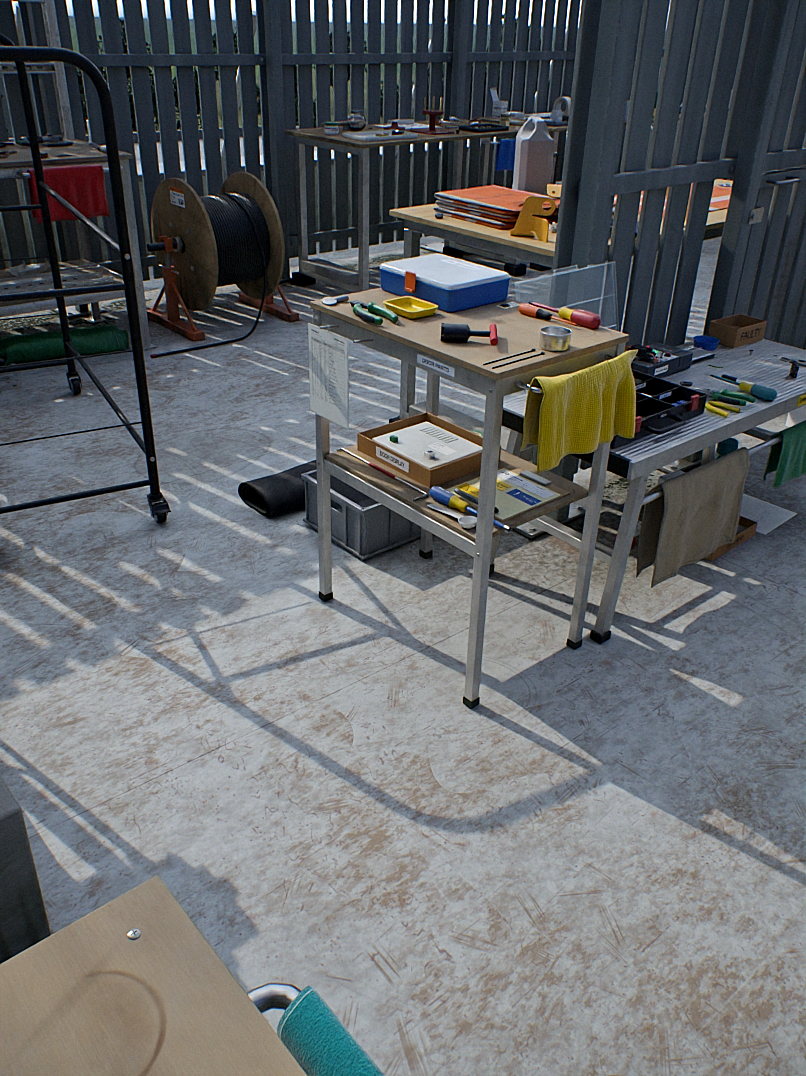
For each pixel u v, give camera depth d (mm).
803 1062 1422
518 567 2653
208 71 4683
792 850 1777
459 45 5510
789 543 2814
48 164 3663
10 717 2048
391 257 5938
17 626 2345
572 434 1840
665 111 2561
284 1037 720
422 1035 1439
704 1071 1404
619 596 2533
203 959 690
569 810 1848
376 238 5772
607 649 2320
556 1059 1413
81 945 698
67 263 4352
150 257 4831
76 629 2339
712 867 1735
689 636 2378
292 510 2920
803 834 1812
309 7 4901
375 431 2304
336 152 5346
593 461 2074
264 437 3411
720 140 2775
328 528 2373
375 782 1901
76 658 2236
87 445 3308
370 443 2239
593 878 1705
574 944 1584
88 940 702
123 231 2419
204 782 1890
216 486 3053
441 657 2273
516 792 1886
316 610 2438
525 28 5895
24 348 3912
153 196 4747
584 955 1567
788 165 3015
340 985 1508
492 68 5847
